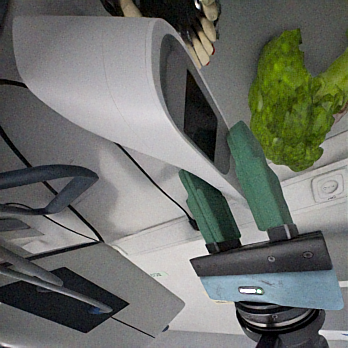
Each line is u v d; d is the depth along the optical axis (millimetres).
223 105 182
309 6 110
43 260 140
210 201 89
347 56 137
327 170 305
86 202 563
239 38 117
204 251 632
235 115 208
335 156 329
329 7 115
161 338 1565
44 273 109
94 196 536
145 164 420
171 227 498
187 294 952
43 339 129
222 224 95
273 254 61
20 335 120
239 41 119
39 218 687
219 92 161
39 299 131
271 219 65
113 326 172
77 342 145
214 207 92
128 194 502
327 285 54
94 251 175
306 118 138
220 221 93
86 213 605
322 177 306
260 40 123
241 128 57
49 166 167
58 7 258
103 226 642
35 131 414
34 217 689
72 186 218
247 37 118
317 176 316
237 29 111
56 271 144
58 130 400
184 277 812
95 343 156
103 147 409
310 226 459
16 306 121
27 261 102
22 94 358
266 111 146
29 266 102
